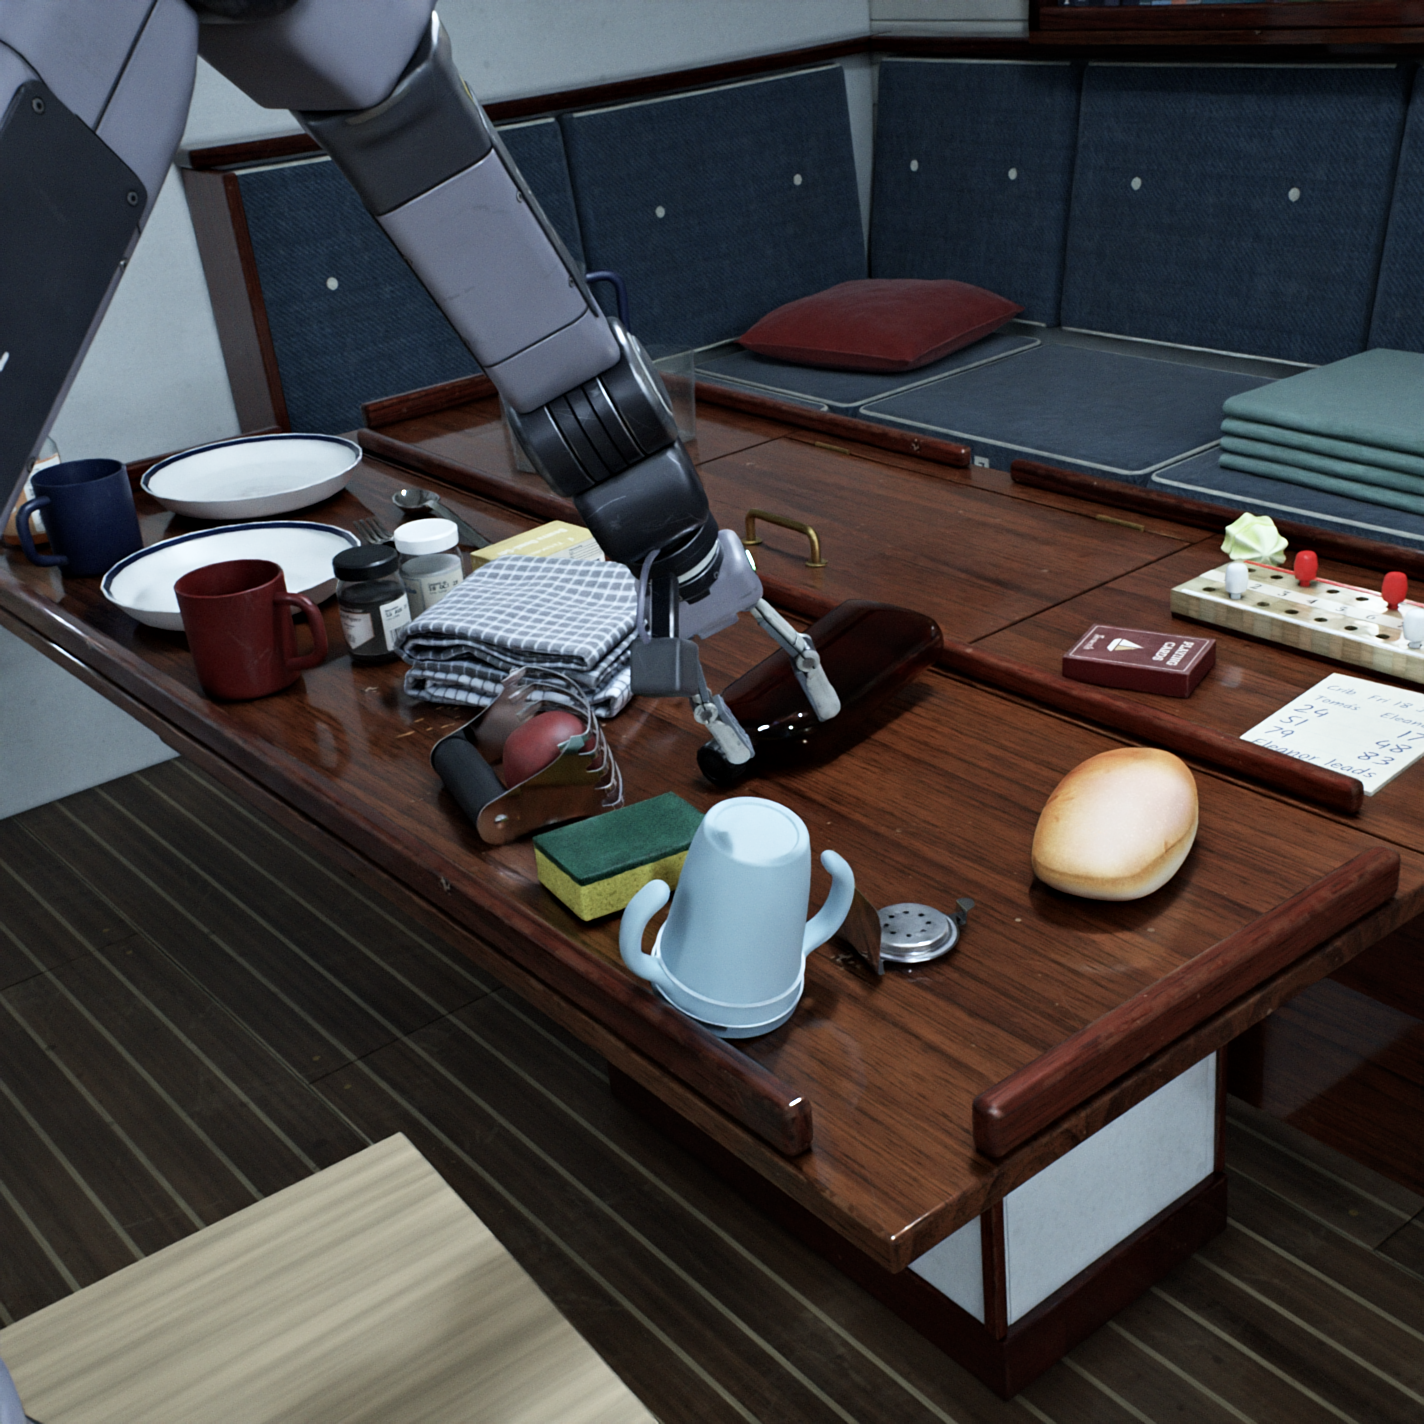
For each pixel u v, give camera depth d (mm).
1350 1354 1687
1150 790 1040
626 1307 1801
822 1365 1714
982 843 1106
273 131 2846
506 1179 1989
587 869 1050
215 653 1376
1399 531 2287
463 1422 760
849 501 1710
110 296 491
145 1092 2197
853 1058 921
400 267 2949
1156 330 3098
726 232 3343
